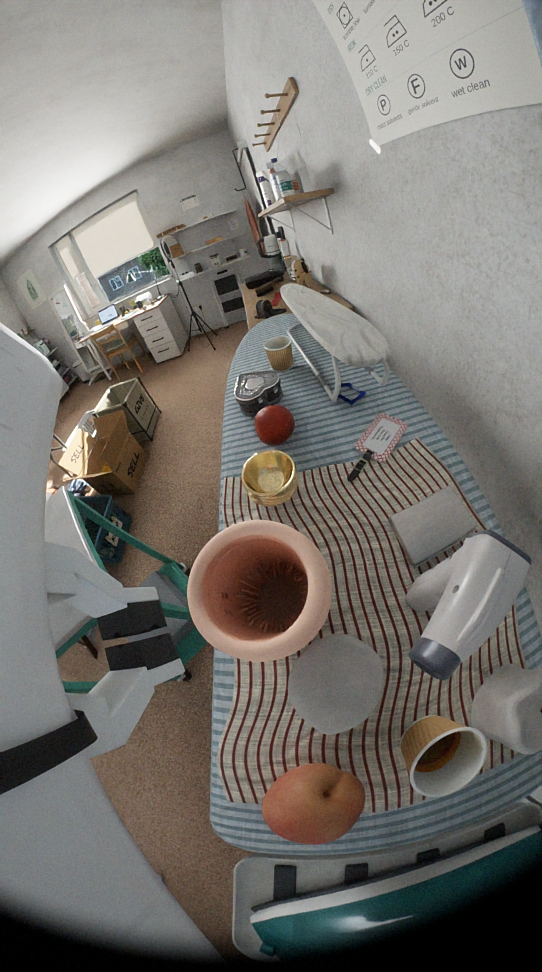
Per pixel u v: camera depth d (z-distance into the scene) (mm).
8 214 1396
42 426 62
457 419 384
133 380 1952
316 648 116
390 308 564
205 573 141
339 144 405
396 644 127
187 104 1075
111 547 1190
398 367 615
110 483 1474
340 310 426
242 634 116
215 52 513
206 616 116
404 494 239
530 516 175
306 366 504
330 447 334
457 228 231
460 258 256
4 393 53
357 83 190
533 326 156
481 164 117
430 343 431
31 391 65
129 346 2880
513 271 161
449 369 384
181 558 1095
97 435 1724
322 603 101
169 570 858
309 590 109
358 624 158
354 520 243
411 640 123
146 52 400
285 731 93
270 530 146
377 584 180
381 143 273
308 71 264
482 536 78
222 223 2503
